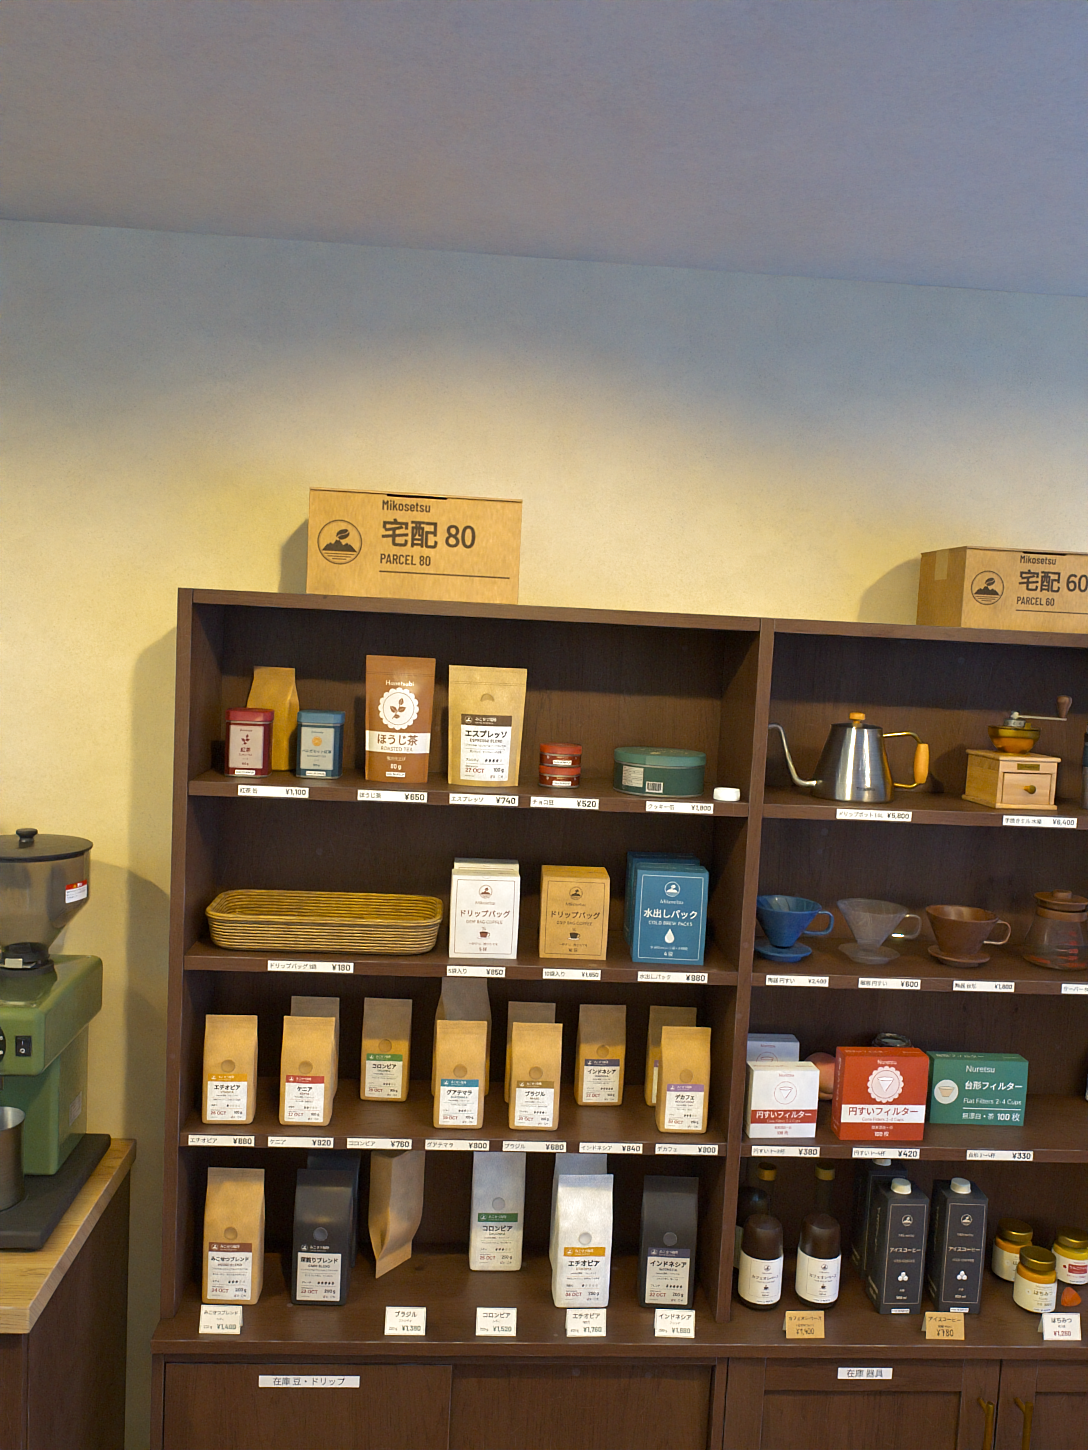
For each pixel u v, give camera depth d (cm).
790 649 208.4
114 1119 208.5
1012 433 208.8
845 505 207.9
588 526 205.3
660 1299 195.6
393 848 206.8
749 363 204.8
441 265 200.0
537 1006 202.9
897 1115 194.4
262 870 205.6
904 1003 215.3
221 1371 183.4
